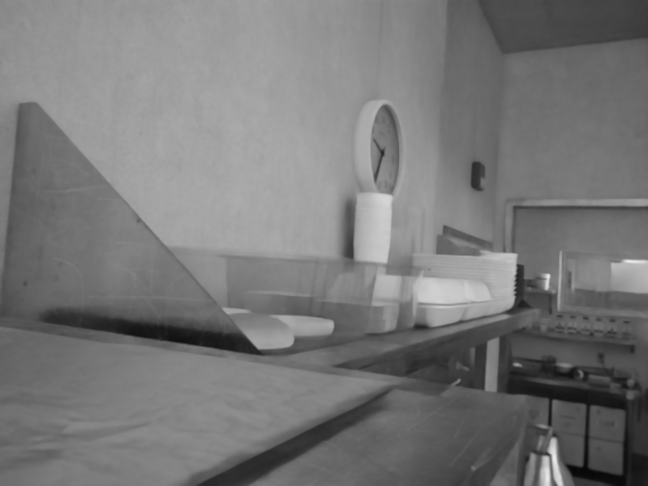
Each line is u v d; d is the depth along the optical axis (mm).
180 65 912
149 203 861
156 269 547
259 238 1132
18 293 638
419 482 184
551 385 6330
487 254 1623
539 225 6523
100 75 772
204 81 966
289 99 1217
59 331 483
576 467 5800
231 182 1043
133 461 175
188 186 939
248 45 1076
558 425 5654
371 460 203
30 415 215
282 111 1193
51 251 619
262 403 258
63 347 376
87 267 591
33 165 644
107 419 218
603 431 5470
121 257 570
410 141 1937
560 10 2812
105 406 235
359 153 1512
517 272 1704
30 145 650
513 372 5999
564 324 6319
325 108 1368
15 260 645
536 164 3254
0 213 653
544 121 3253
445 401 308
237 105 1052
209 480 174
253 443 199
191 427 213
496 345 3276
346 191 1490
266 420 229
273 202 1174
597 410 5507
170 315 535
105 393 255
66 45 723
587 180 3125
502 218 3317
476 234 2917
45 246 624
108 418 219
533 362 6174
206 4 964
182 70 916
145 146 850
